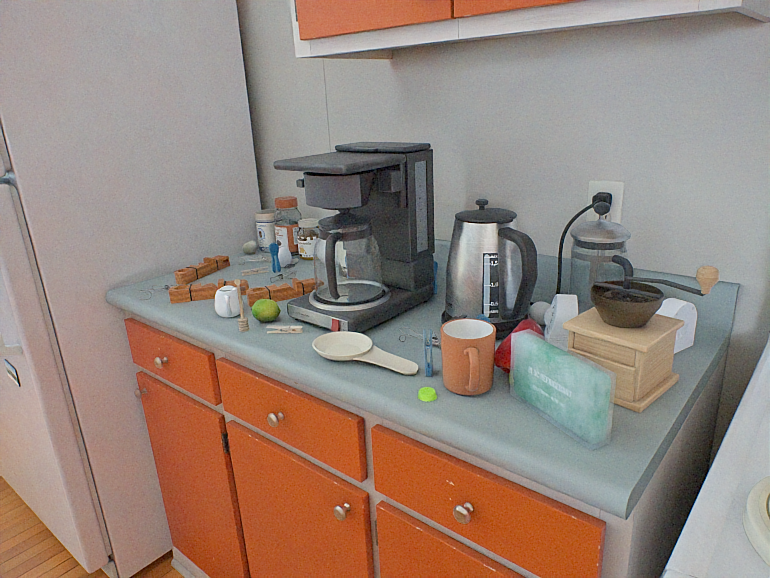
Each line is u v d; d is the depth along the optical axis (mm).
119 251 1465
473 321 895
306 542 1165
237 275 1508
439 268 1437
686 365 917
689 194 1036
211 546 1498
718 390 1060
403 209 1133
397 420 844
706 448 1076
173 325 1231
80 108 1333
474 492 811
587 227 1011
